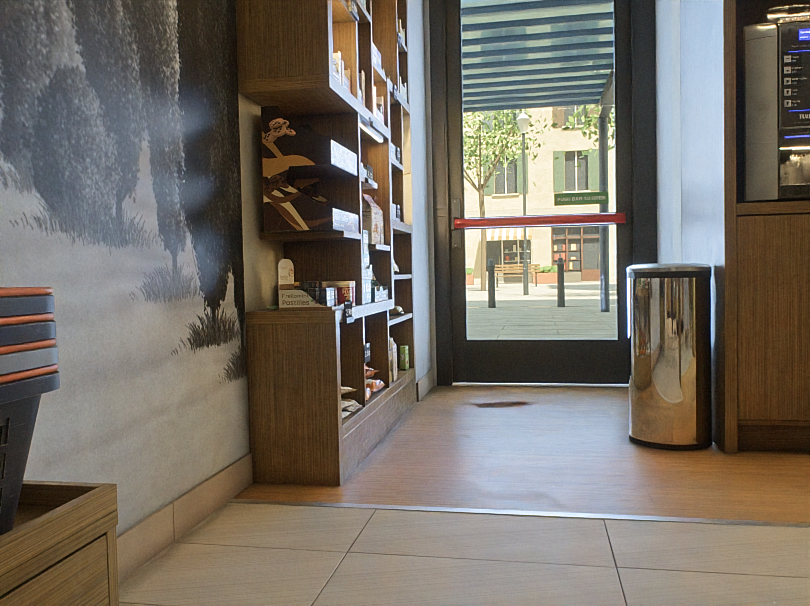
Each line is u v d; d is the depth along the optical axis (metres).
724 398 2.447
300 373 2.175
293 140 2.200
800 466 2.269
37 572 0.666
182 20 1.837
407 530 1.783
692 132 2.884
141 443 1.619
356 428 2.371
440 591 1.438
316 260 2.520
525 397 3.603
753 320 2.412
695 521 1.794
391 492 2.093
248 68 2.167
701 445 2.506
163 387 1.717
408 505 1.973
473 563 1.572
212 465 1.968
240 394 2.159
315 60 2.126
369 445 2.548
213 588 1.475
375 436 2.643
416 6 3.714
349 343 2.510
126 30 1.584
